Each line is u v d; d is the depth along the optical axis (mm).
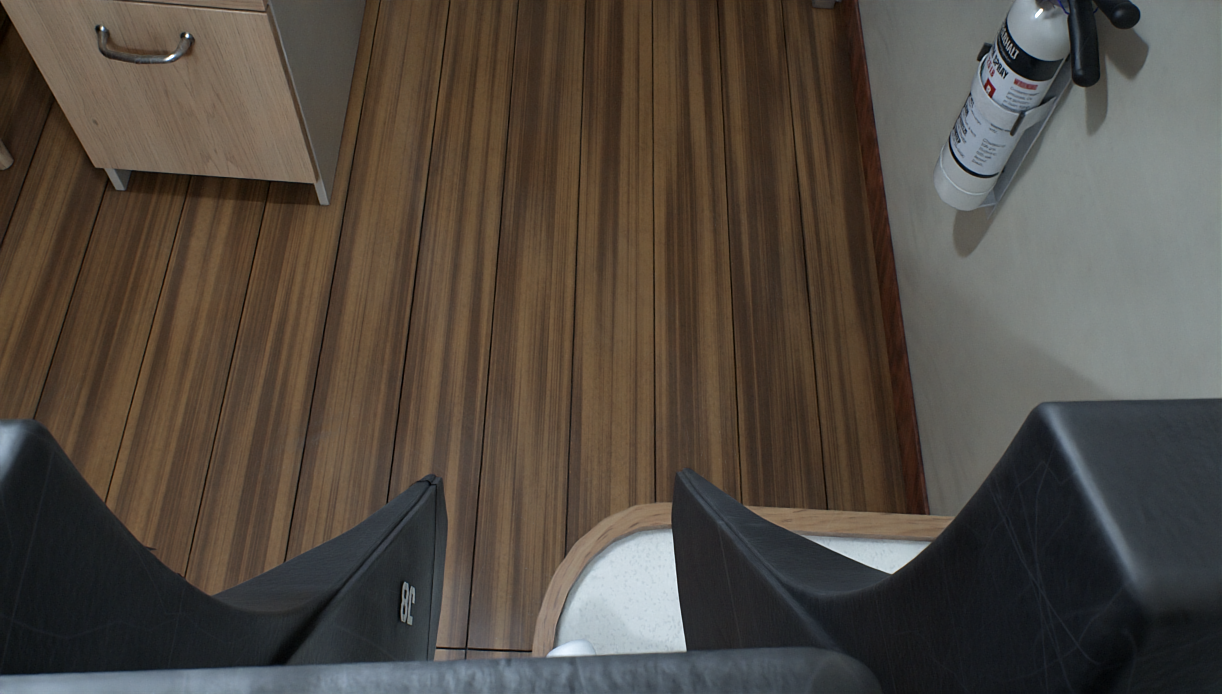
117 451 1414
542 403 1506
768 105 1823
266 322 1529
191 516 1380
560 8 1891
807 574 93
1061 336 1044
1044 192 1095
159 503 1385
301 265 1581
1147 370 886
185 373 1479
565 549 1410
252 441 1438
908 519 656
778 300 1628
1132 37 931
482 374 1520
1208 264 806
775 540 107
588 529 1421
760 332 1597
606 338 1568
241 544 1368
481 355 1535
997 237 1212
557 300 1592
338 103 1674
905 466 1491
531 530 1413
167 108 1429
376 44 1809
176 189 1627
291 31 1390
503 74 1802
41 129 1659
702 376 1551
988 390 1221
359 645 97
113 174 1584
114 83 1391
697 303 1612
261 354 1504
